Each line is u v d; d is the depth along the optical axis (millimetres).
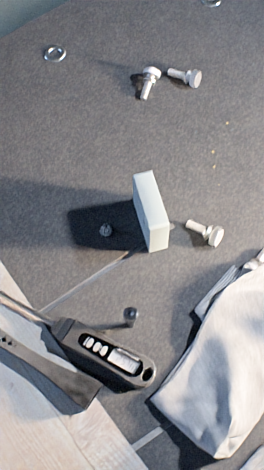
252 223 703
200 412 607
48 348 649
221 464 605
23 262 686
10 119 755
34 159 734
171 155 736
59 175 726
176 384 629
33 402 628
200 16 815
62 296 674
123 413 625
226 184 721
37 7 2000
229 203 712
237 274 674
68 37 802
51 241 696
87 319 662
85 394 617
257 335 642
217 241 686
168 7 821
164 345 651
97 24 810
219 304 653
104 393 633
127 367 632
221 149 738
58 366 630
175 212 708
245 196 715
